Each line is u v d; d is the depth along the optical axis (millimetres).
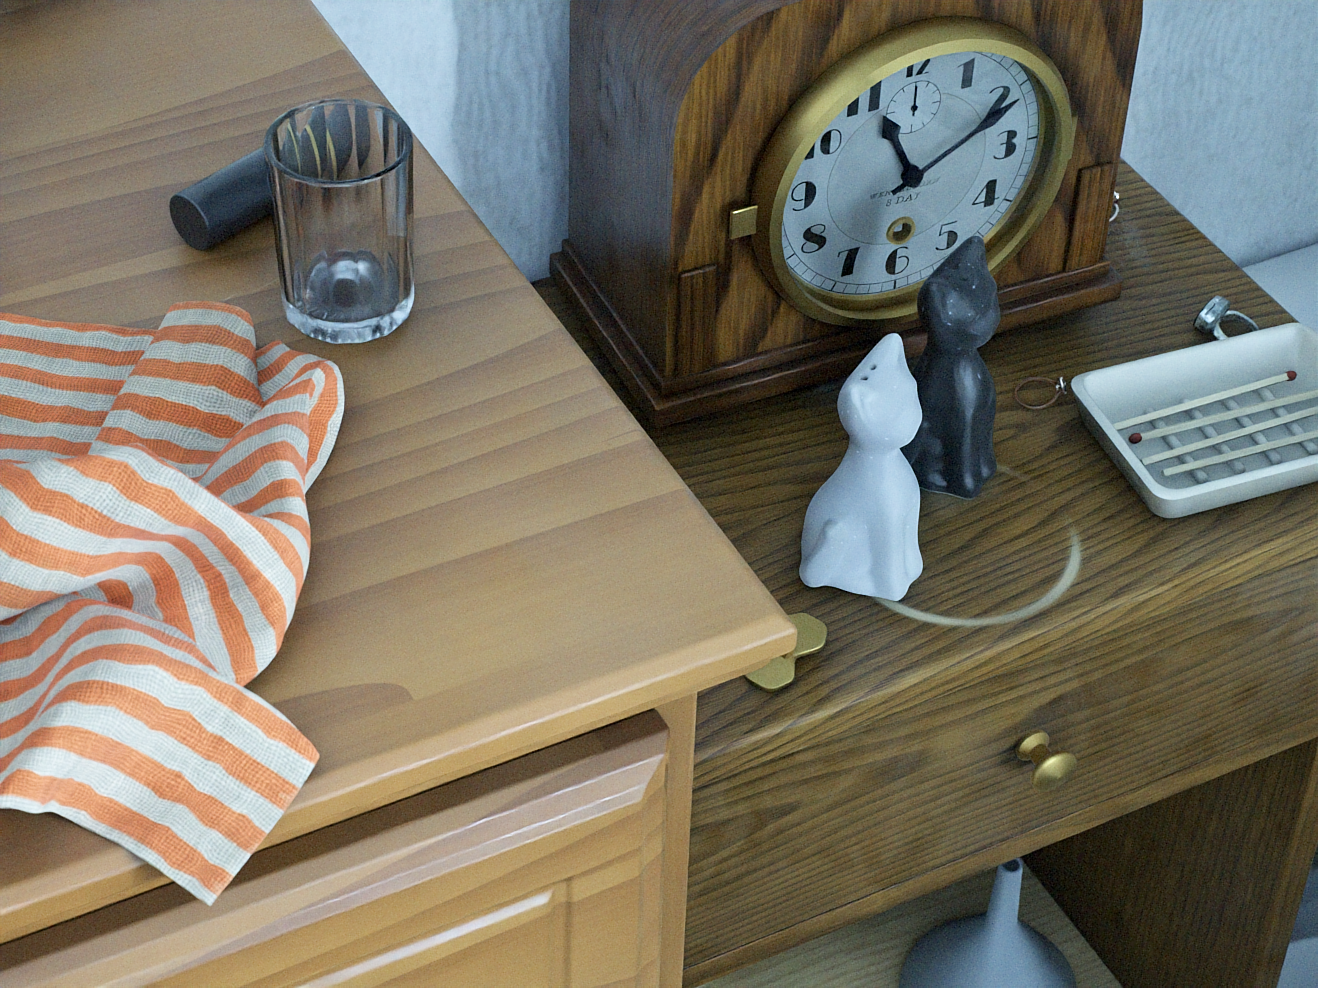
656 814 813
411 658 751
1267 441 1185
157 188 906
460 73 1197
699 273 1133
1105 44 1152
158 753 711
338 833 768
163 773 711
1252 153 1483
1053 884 1595
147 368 821
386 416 825
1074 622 1118
